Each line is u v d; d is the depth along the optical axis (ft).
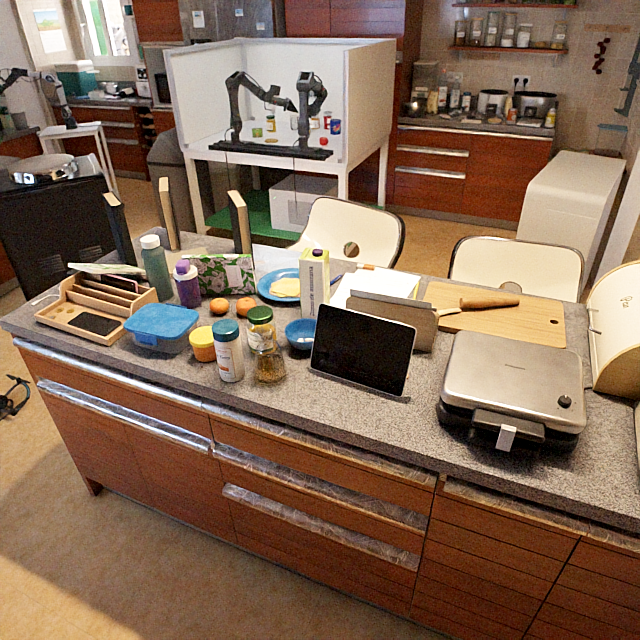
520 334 4.167
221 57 11.441
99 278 4.924
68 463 6.829
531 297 4.663
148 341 4.077
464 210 13.219
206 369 3.974
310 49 11.465
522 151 11.799
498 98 12.253
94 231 8.677
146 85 15.820
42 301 4.940
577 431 2.976
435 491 3.522
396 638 4.857
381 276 5.200
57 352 4.529
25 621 5.028
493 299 4.460
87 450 5.575
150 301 4.621
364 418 3.478
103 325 4.434
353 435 3.384
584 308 4.600
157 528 5.960
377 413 3.516
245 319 4.574
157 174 12.468
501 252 6.057
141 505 6.240
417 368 3.924
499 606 3.869
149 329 4.099
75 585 5.362
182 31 13.210
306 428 3.560
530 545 3.305
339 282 5.115
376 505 3.757
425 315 3.902
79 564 5.572
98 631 4.951
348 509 3.980
